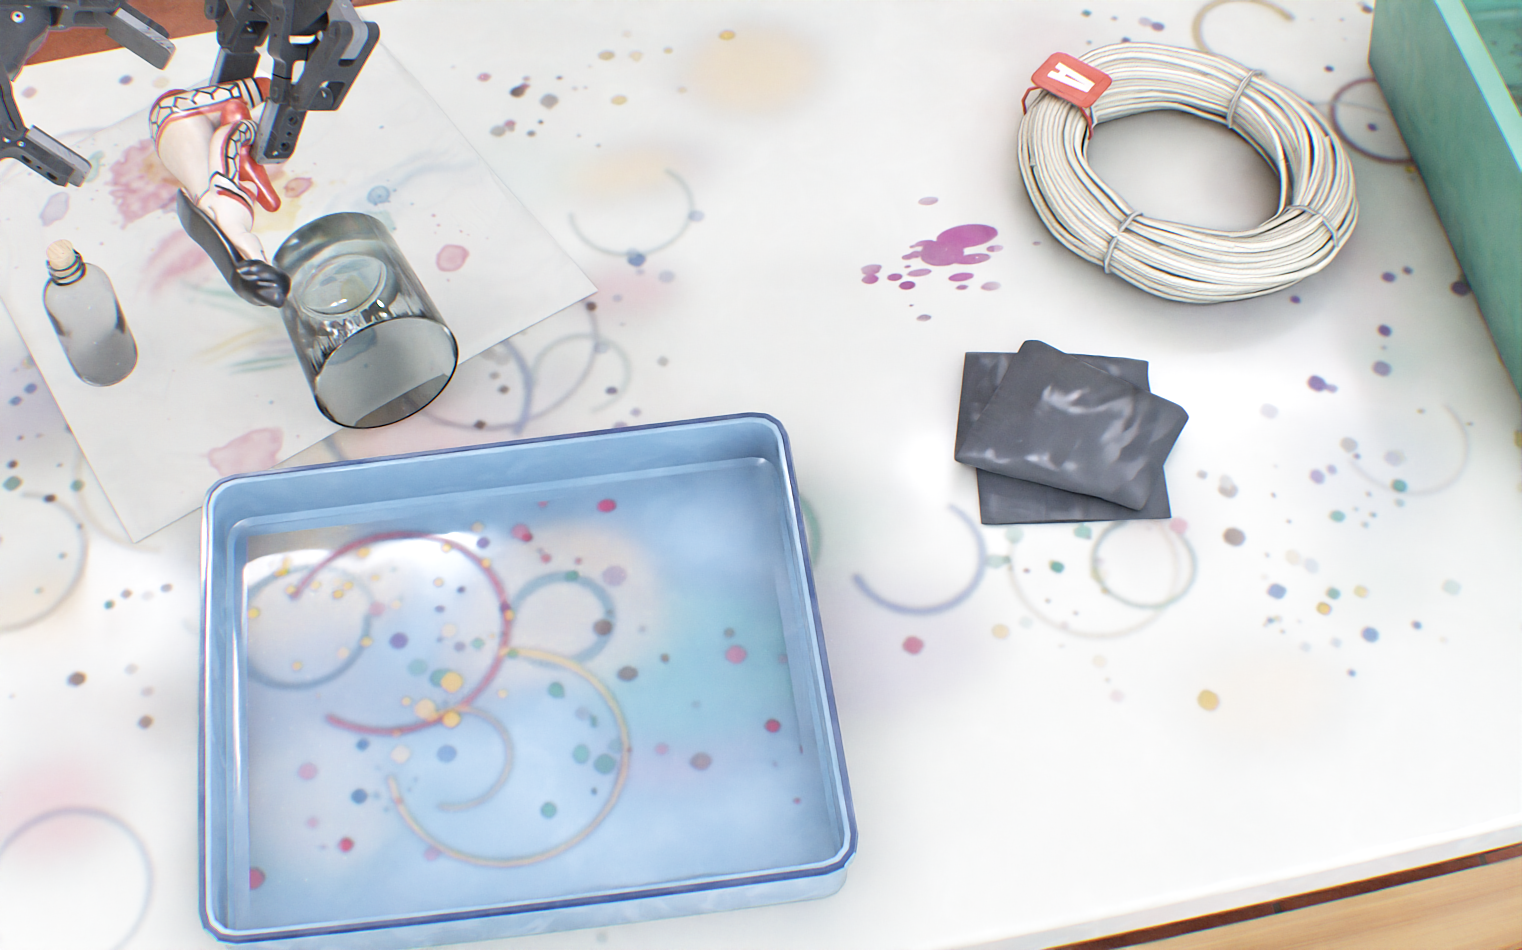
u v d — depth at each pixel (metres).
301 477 1.067
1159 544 1.081
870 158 1.241
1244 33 1.302
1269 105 1.209
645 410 1.136
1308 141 1.184
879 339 1.161
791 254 1.198
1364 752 1.008
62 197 1.235
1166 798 0.996
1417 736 1.012
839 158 1.241
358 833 0.988
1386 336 1.158
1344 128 1.253
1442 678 1.031
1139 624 1.053
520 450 1.075
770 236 1.206
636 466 1.101
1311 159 1.183
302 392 1.145
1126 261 1.151
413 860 0.979
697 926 0.963
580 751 1.012
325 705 1.028
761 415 1.082
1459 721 1.016
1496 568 1.068
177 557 1.085
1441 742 1.010
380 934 0.938
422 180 1.235
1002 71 1.282
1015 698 1.030
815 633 1.007
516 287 1.185
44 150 1.020
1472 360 1.148
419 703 1.028
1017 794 0.999
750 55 1.293
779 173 1.235
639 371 1.151
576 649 1.045
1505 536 1.079
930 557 1.078
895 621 1.057
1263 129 1.211
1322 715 1.020
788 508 1.056
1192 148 1.243
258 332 1.171
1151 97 1.233
